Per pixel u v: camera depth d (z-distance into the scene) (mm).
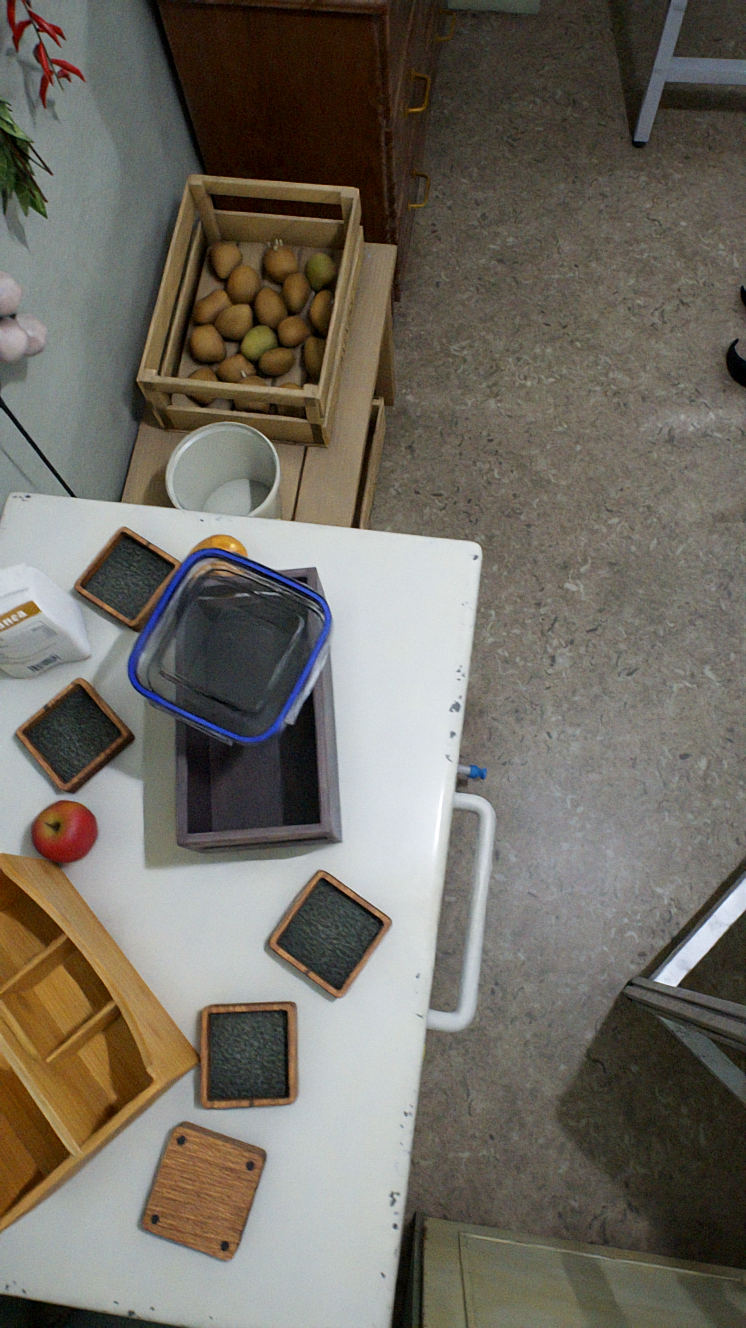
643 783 1744
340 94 1443
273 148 1567
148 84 1392
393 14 1378
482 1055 1618
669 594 1850
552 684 1806
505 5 2292
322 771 806
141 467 1471
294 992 856
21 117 1052
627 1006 1632
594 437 1957
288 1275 789
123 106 1315
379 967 859
